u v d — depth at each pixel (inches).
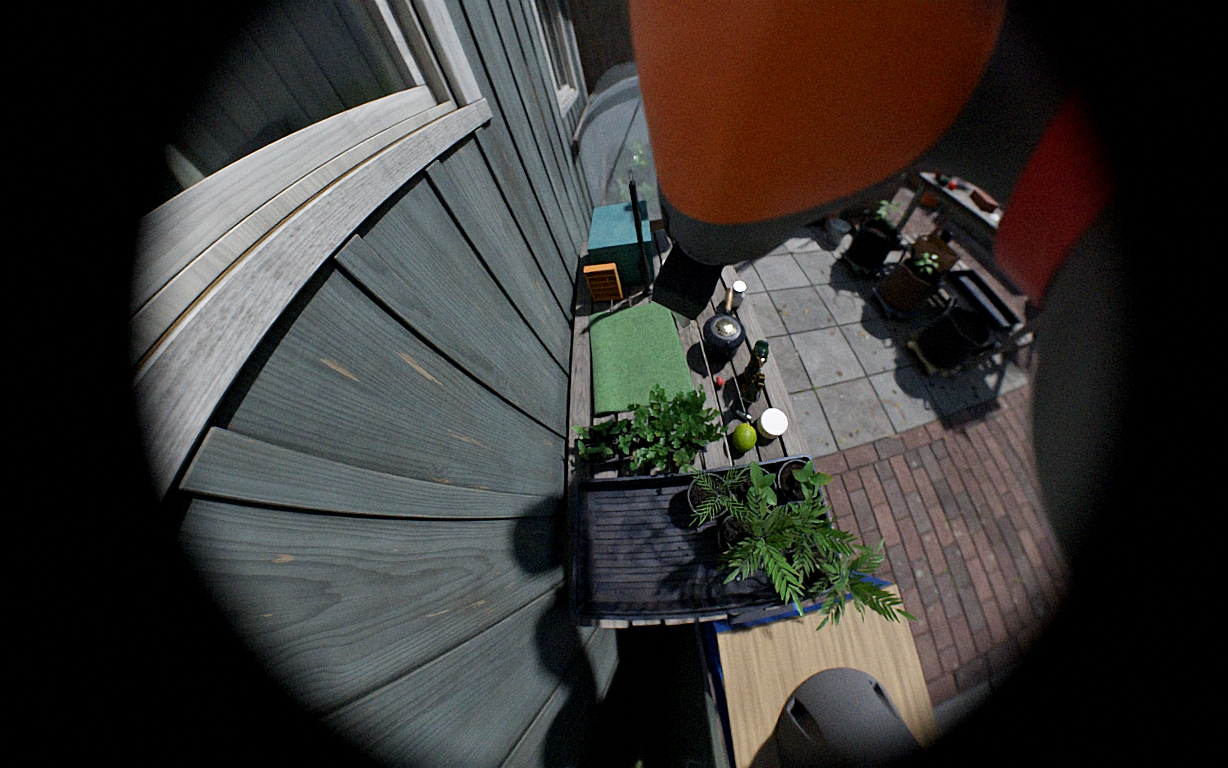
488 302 17.84
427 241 12.24
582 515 20.42
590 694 17.10
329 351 6.80
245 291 4.23
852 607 13.76
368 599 5.68
